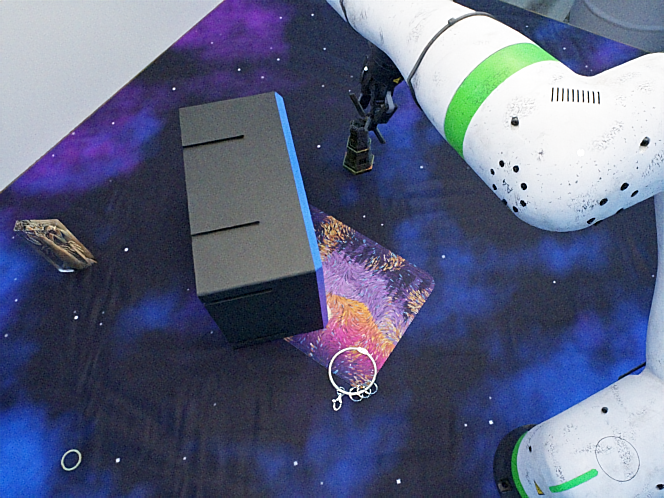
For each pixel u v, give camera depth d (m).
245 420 0.839
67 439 0.830
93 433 0.834
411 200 1.047
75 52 1.077
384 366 0.878
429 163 1.094
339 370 0.874
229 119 0.836
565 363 0.874
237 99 0.858
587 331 0.901
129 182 1.086
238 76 1.238
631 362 0.872
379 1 0.577
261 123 0.831
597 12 2.072
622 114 0.396
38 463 0.813
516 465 0.714
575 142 0.392
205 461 0.809
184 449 0.819
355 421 0.834
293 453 0.812
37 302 0.952
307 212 0.751
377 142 1.126
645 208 1.025
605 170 0.391
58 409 0.854
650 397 0.607
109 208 1.054
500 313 0.921
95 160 1.118
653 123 0.398
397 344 0.897
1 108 0.998
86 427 0.839
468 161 0.489
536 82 0.424
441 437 0.819
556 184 0.399
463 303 0.932
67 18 1.026
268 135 0.817
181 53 1.284
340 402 0.845
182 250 1.001
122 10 1.127
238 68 1.252
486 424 0.827
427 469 0.796
